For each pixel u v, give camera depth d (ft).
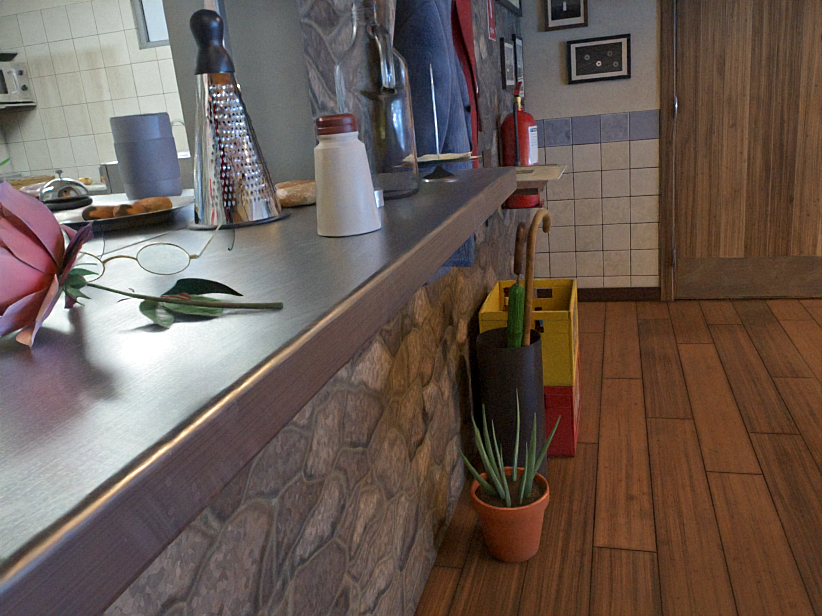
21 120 15.315
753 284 11.976
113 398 0.971
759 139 11.284
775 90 11.011
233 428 0.956
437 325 6.203
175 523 0.829
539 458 5.796
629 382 9.215
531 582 5.627
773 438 7.446
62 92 14.796
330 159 2.013
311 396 1.202
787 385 8.657
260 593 3.122
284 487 3.358
